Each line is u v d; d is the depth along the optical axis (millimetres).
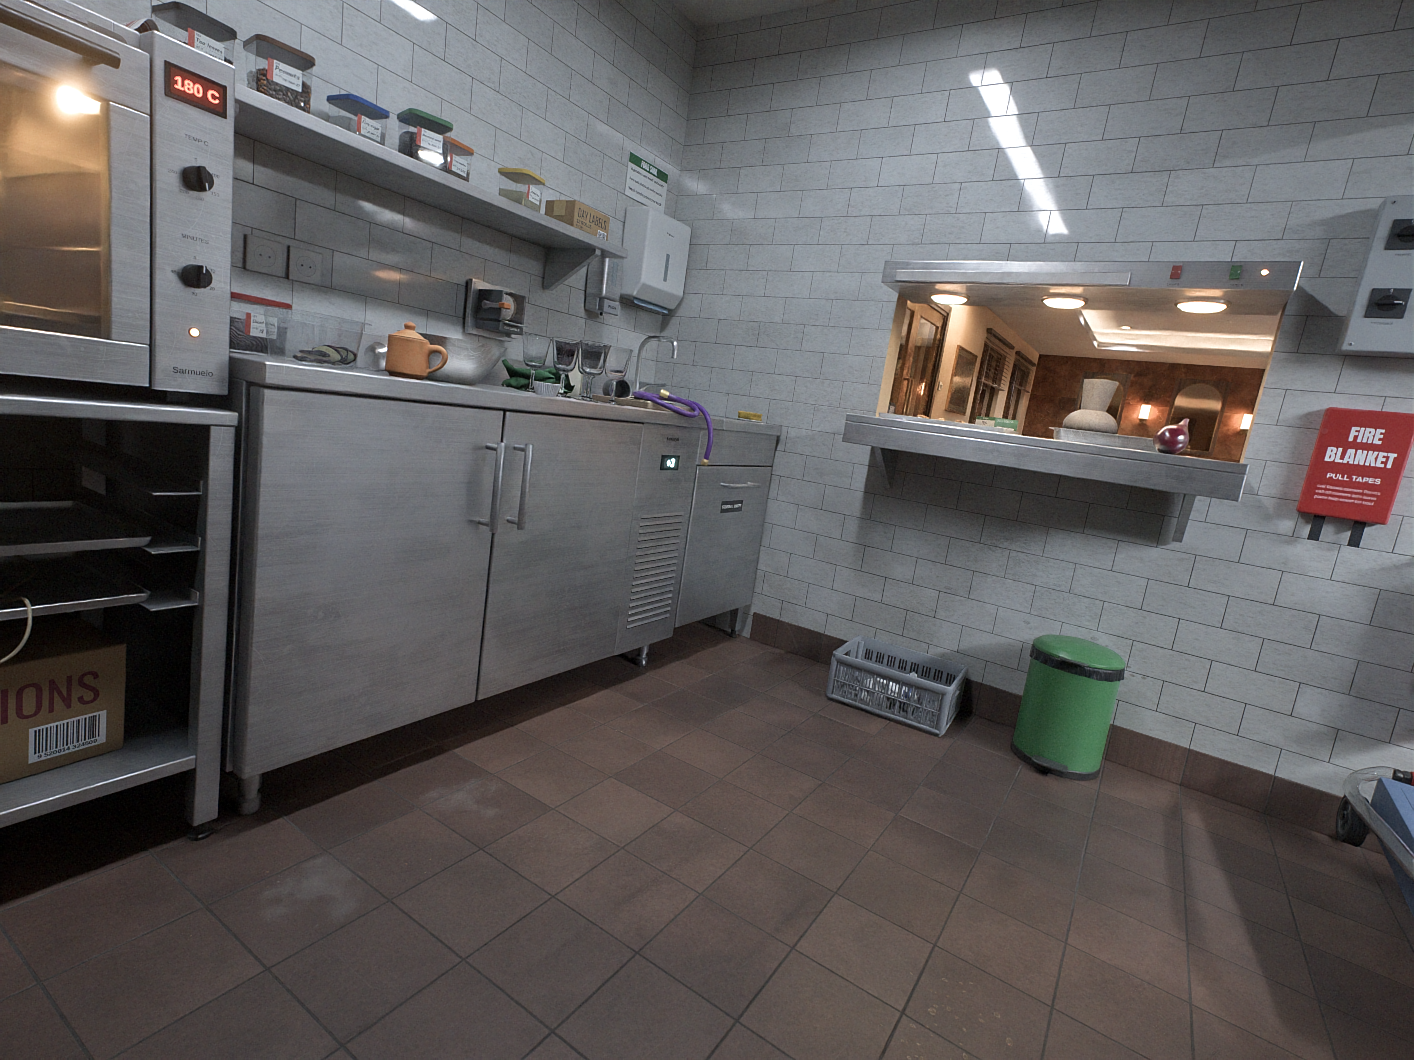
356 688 1511
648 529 2272
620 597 2215
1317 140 1976
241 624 1324
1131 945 1448
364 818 1489
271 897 1248
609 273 2703
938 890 1523
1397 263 1844
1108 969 1370
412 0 1994
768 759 1983
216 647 1311
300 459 1317
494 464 1693
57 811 1397
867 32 2611
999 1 2374
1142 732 2267
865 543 2718
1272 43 2017
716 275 3007
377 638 1527
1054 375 10873
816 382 2790
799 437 2842
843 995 1209
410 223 2111
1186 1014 1291
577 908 1317
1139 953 1428
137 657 1569
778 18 2794
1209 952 1466
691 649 2779
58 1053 952
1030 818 1877
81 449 1503
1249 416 9554
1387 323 1856
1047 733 2156
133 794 1473
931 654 2607
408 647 1597
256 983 1082
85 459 1405
